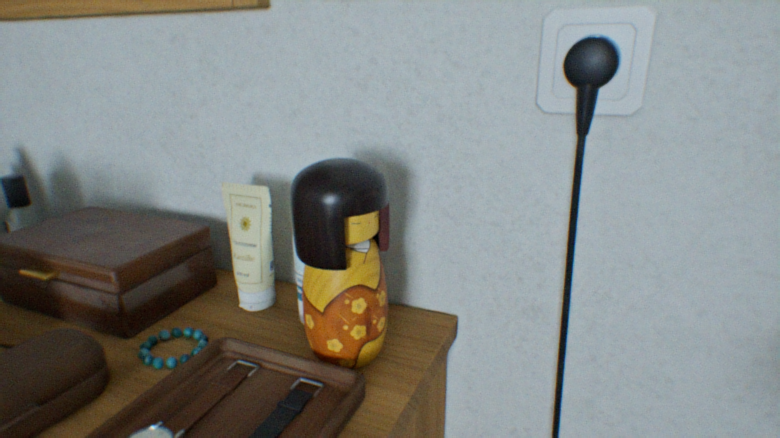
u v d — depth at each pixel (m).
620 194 0.424
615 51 0.359
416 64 0.459
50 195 0.748
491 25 0.422
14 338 0.500
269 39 0.512
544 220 0.458
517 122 0.439
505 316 0.506
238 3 0.488
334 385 0.412
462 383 0.554
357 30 0.471
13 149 0.749
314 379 0.420
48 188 0.745
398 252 0.533
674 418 0.469
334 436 0.358
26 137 0.727
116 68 0.611
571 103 0.406
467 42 0.434
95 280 0.481
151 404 0.388
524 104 0.432
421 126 0.476
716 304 0.421
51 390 0.372
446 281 0.520
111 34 0.597
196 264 0.562
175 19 0.552
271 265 0.533
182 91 0.581
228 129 0.572
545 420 0.526
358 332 0.419
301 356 0.426
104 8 0.559
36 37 0.651
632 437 0.492
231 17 0.522
